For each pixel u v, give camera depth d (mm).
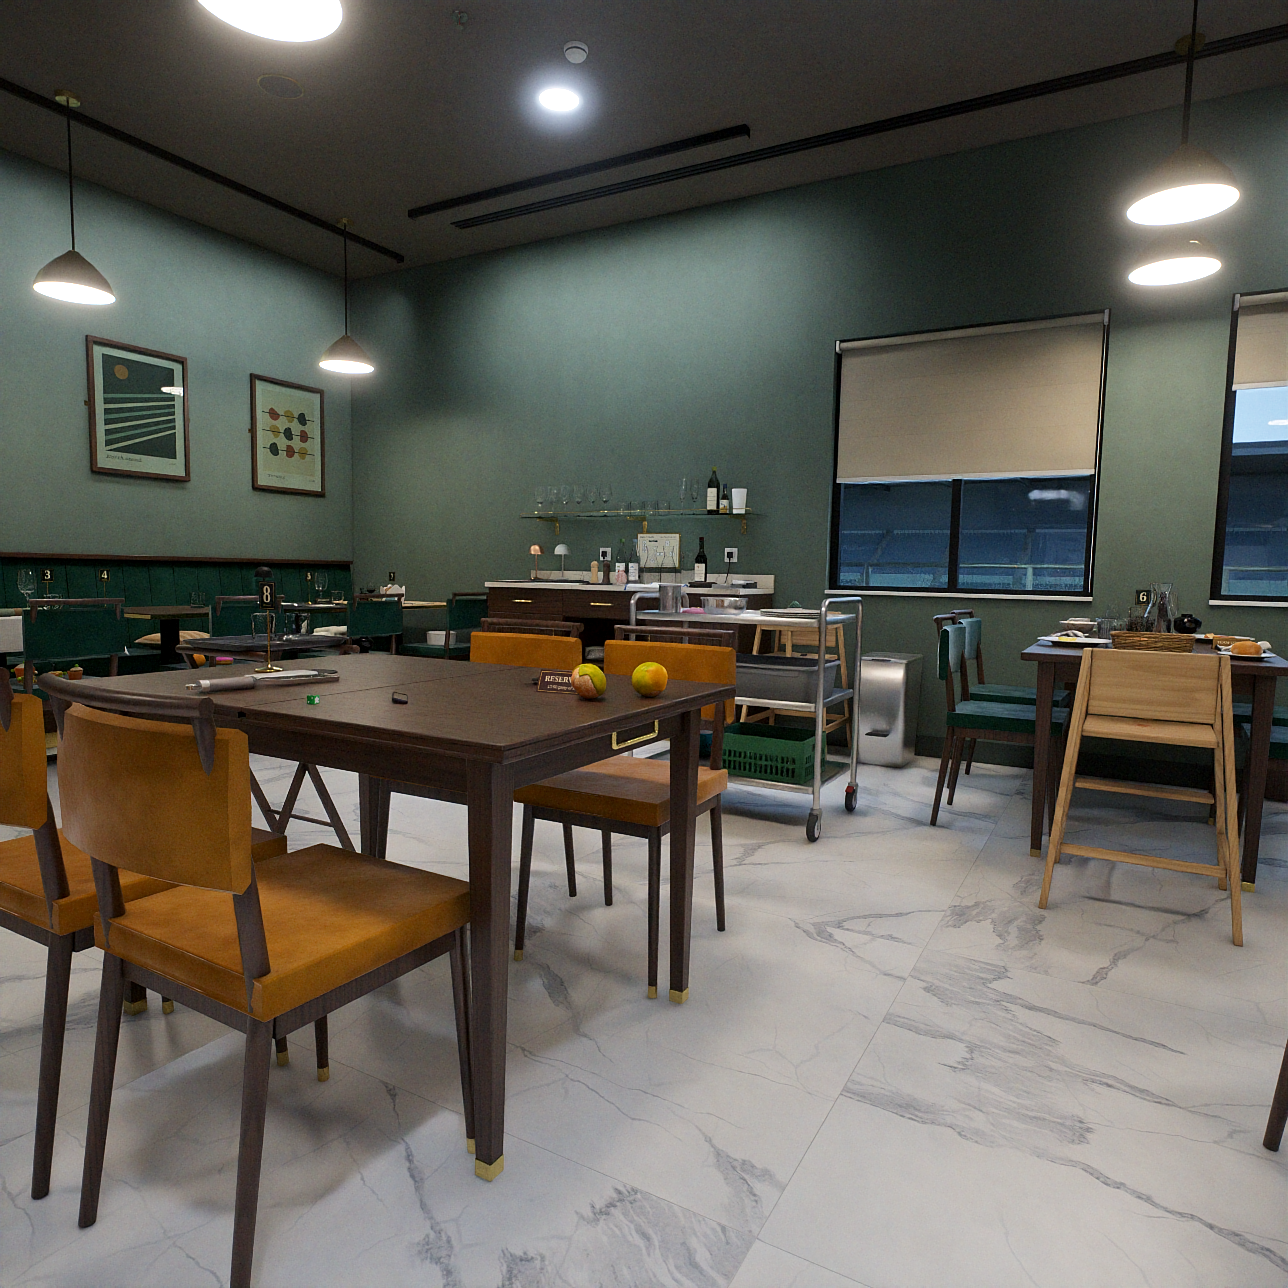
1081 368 4400
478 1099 1425
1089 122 4260
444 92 4100
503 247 6063
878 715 4588
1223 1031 1950
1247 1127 1608
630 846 3182
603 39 3668
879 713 4584
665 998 2053
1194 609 4196
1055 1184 1447
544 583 5513
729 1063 1786
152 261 5478
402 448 6669
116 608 3838
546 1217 1352
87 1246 1277
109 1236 1297
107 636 3803
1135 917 2601
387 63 3873
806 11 3461
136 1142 1508
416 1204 1374
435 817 3504
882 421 4905
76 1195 1380
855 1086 1714
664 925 2477
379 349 6718
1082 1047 1872
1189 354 4136
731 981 2145
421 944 1345
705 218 5310
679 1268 1258
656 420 5570
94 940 1424
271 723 1527
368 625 5093
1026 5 3399
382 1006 1991
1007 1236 1331
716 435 5371
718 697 1925
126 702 1061
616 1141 1535
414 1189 1407
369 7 3487
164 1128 1547
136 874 1486
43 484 5012
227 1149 1495
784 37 3631
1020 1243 1317
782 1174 1459
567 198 5240
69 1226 1315
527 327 6017
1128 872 3001
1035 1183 1448
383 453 6771
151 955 1244
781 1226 1342
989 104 4111
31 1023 1889
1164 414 4203
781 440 5166
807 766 3464
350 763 1533
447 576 6532
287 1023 1166
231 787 1058
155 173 5012
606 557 5815
